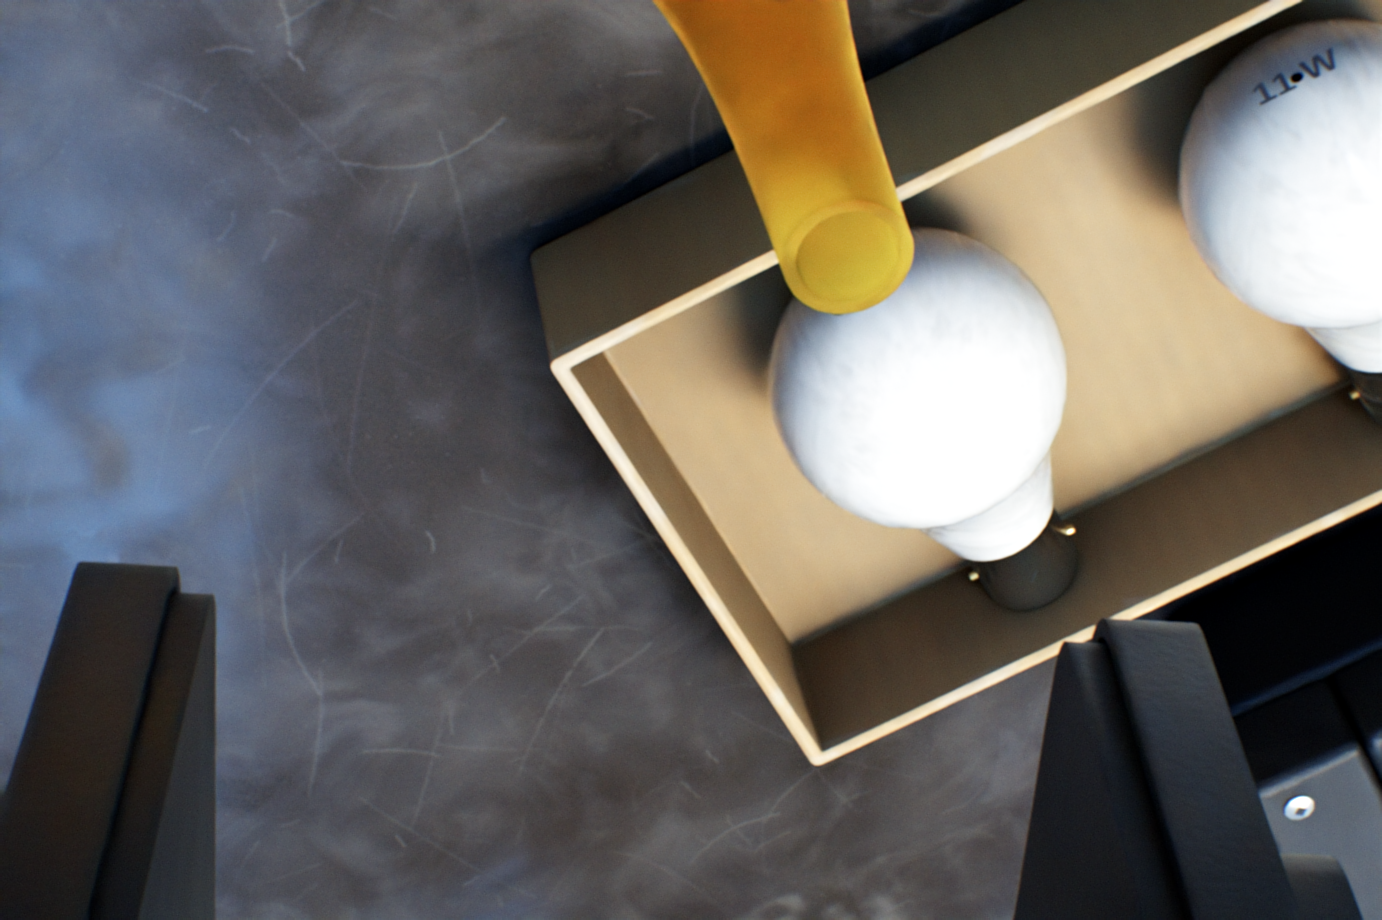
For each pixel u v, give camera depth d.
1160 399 0.630
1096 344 0.618
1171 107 0.585
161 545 0.617
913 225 0.593
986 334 0.552
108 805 0.132
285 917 0.688
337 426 0.606
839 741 0.629
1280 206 0.540
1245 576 0.670
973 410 0.551
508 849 0.686
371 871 0.684
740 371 0.608
